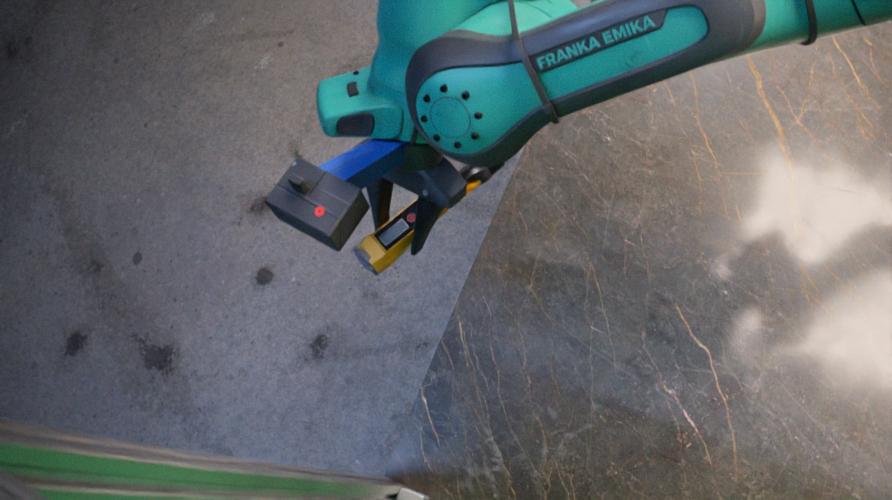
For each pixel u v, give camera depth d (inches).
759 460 35.25
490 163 22.23
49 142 80.85
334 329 73.82
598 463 35.51
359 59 81.22
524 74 20.07
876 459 35.01
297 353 73.37
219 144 79.45
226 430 71.70
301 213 23.43
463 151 21.58
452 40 20.43
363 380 72.48
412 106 21.26
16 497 8.59
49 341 74.69
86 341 74.52
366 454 70.72
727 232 38.03
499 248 38.26
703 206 38.41
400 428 71.23
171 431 71.84
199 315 74.72
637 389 36.30
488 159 21.89
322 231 23.22
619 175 38.98
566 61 19.61
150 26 84.07
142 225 77.51
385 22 23.89
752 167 38.84
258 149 79.06
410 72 21.31
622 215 38.45
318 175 23.88
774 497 34.80
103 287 75.94
